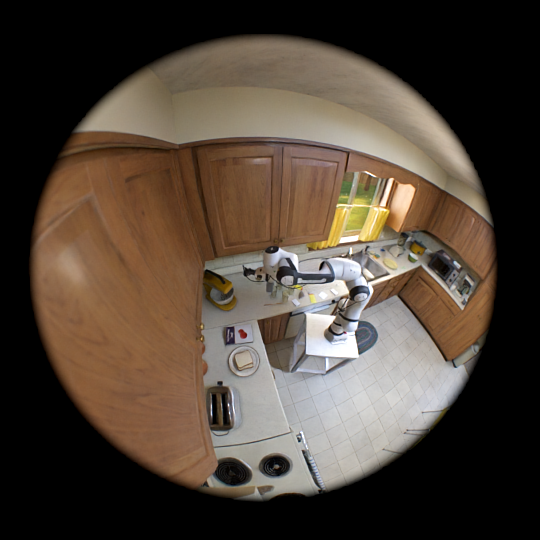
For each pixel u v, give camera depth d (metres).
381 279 1.524
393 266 1.666
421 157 0.835
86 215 0.132
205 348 1.007
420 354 1.447
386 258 1.778
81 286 0.117
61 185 0.068
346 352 1.009
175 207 0.563
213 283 1.120
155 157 0.361
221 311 1.265
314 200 0.984
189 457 0.163
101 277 0.161
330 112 0.587
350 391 1.332
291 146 0.729
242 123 0.575
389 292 1.986
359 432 0.916
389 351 1.624
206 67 0.231
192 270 0.705
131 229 0.255
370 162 0.855
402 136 0.694
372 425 0.936
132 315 0.222
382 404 1.104
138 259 0.274
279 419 0.654
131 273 0.247
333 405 1.240
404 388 1.161
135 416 0.121
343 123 0.638
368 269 1.910
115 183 0.192
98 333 0.130
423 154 0.810
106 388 0.102
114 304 0.180
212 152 0.645
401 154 0.813
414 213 1.364
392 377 1.334
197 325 0.591
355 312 0.798
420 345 1.556
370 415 1.043
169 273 0.442
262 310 1.275
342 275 0.643
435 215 1.491
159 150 0.421
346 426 1.016
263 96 0.493
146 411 0.152
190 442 0.206
